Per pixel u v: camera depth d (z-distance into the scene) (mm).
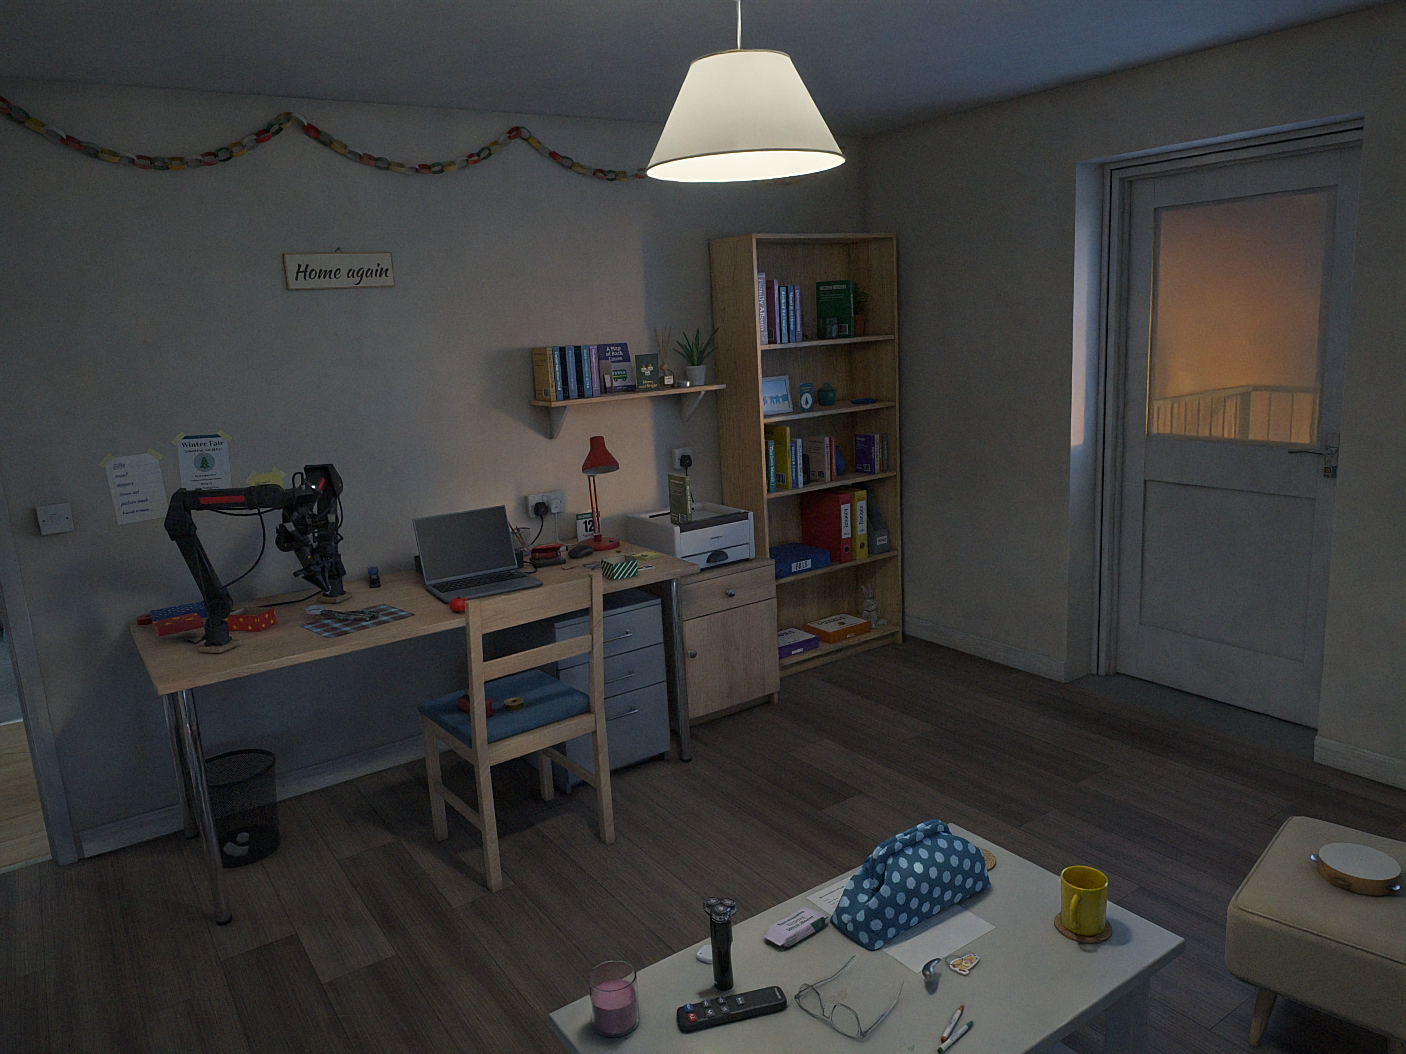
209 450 3235
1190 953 2433
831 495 4469
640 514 4027
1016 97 3894
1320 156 3284
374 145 3395
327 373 3411
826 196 4537
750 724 3930
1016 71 3444
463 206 3597
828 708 4044
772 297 4112
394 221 3467
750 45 2913
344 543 3523
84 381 3015
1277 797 3146
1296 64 3077
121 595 3150
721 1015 1637
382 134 3405
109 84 2942
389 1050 2258
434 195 3533
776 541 4619
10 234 2864
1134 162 3733
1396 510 3048
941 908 1890
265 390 3307
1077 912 1795
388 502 3591
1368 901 2023
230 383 3244
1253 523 3674
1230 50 3229
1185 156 3575
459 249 3611
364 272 3423
